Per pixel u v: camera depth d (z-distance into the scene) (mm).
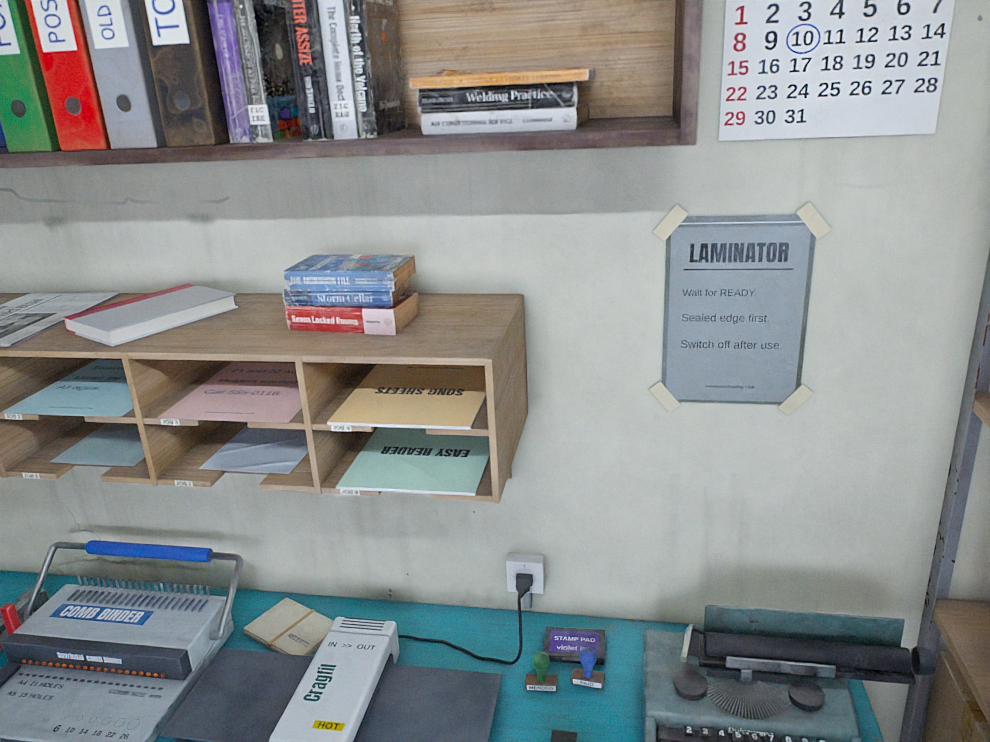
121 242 1401
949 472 1275
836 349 1241
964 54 1063
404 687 1306
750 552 1402
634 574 1463
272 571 1620
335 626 1397
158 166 1335
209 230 1361
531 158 1217
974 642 1256
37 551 1720
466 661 1412
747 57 1108
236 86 1033
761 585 1423
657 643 1279
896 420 1265
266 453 1247
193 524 1612
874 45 1074
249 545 1605
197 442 1296
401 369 1272
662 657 1248
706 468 1357
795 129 1131
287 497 1543
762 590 1426
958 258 1159
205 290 1324
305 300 1148
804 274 1205
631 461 1378
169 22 984
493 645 1447
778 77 1110
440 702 1271
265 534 1587
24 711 1312
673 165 1183
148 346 1134
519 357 1256
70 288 1456
